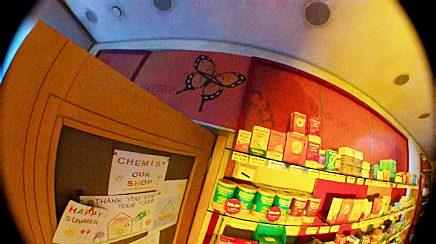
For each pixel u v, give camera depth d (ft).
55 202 0.277
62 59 0.271
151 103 1.050
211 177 2.382
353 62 1.717
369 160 1.819
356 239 0.868
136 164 1.028
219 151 2.489
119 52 3.295
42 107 0.225
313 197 1.485
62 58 0.268
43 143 0.245
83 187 0.527
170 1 1.888
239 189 1.617
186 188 1.933
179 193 1.758
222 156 2.498
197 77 2.863
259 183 2.214
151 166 1.213
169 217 1.564
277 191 1.699
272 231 1.702
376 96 1.925
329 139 2.206
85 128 0.525
